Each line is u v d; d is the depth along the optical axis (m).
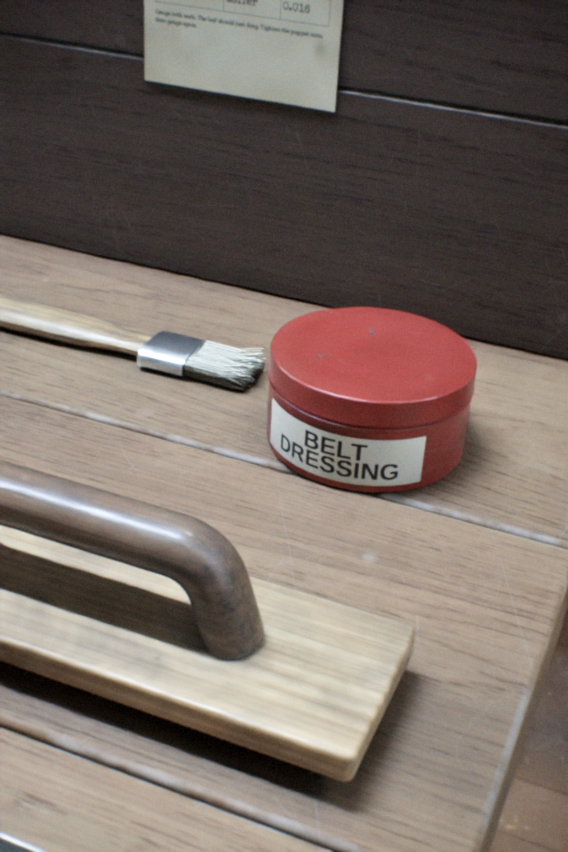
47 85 0.816
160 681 0.459
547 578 0.566
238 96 0.764
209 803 0.444
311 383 0.604
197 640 0.480
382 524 0.597
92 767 0.452
